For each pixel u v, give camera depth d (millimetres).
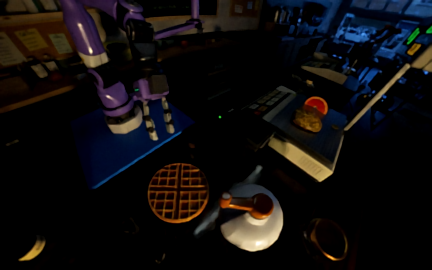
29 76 810
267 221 213
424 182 1387
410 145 1862
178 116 573
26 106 726
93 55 322
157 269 265
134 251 285
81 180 1271
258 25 2525
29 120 769
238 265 279
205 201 346
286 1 2618
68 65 962
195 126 1914
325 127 452
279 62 3054
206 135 559
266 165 474
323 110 507
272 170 460
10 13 680
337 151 403
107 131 498
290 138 433
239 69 2947
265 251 299
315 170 388
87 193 1188
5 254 246
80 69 931
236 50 2021
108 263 263
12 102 683
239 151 442
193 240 312
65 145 1018
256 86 2843
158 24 1374
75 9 252
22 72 736
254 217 203
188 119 563
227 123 422
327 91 832
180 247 299
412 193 1290
